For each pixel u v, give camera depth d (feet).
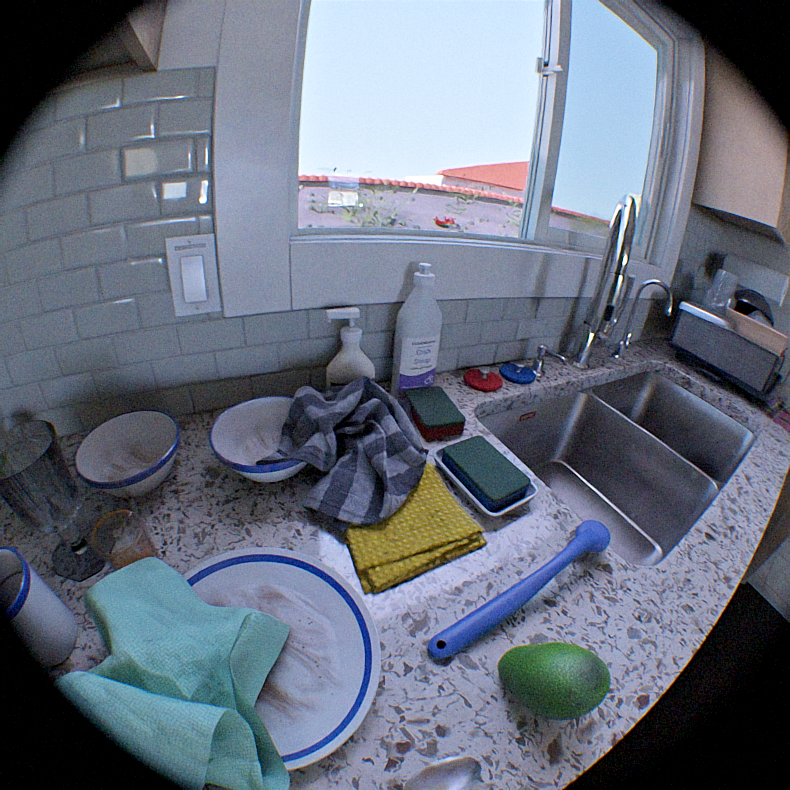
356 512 1.215
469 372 2.348
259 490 1.341
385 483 1.225
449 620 0.941
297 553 1.024
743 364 2.408
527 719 0.656
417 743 0.609
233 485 1.344
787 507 2.955
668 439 3.042
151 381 1.539
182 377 1.612
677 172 2.595
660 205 2.877
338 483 1.287
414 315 1.787
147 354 1.472
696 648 0.746
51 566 0.798
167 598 0.729
